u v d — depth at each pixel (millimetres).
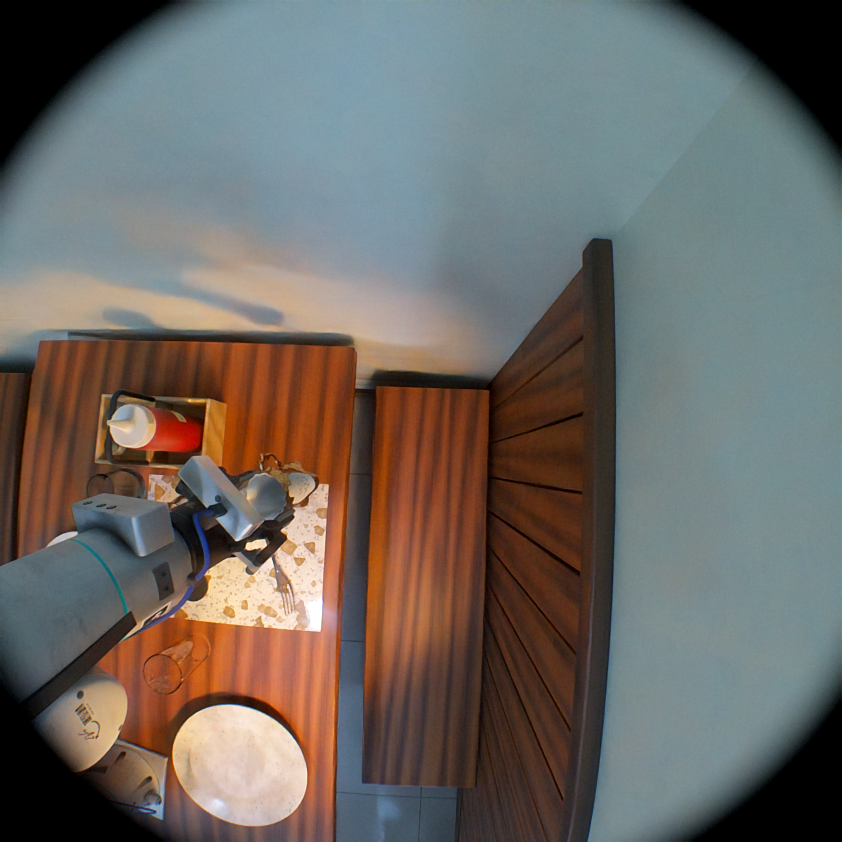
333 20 221
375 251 515
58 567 284
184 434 709
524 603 730
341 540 799
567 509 541
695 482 298
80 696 285
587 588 427
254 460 812
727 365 267
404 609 1070
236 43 234
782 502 215
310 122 308
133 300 692
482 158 344
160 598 344
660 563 337
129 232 469
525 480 770
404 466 1106
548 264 527
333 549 796
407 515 1093
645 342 381
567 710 482
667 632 316
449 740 1036
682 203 318
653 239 367
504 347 902
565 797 419
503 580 924
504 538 935
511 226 447
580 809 394
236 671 772
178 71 251
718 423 275
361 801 1434
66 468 808
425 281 595
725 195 265
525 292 616
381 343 913
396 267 556
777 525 217
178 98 277
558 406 595
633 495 392
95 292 653
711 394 284
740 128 241
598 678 409
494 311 698
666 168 334
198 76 258
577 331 530
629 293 415
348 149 339
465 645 1062
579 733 408
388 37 234
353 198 409
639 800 314
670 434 335
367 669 1054
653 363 366
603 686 408
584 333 473
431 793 1439
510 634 822
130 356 831
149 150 331
